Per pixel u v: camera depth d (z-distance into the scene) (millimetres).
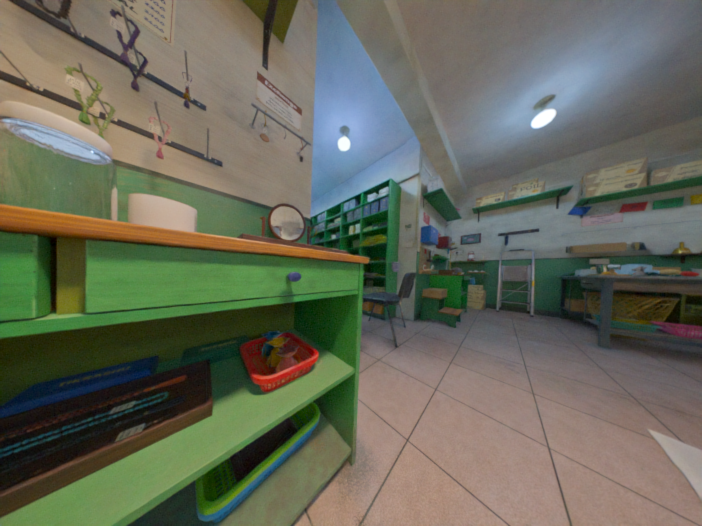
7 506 170
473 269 2837
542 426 579
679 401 713
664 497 397
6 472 202
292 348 418
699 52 1118
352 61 1206
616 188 1728
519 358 1058
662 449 510
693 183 1516
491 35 1060
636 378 872
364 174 2418
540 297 2267
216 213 535
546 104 1441
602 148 1932
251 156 602
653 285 1138
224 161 544
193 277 200
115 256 159
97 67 370
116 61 388
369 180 2342
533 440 529
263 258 259
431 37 1075
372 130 1784
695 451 502
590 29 1025
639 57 1150
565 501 387
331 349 525
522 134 1793
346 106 1533
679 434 561
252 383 377
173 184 463
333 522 346
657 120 1602
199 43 489
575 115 1570
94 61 367
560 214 2152
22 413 261
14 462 208
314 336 606
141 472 208
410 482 415
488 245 2693
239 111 569
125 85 398
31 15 317
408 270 1920
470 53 1148
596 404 686
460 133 1797
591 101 1443
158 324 447
